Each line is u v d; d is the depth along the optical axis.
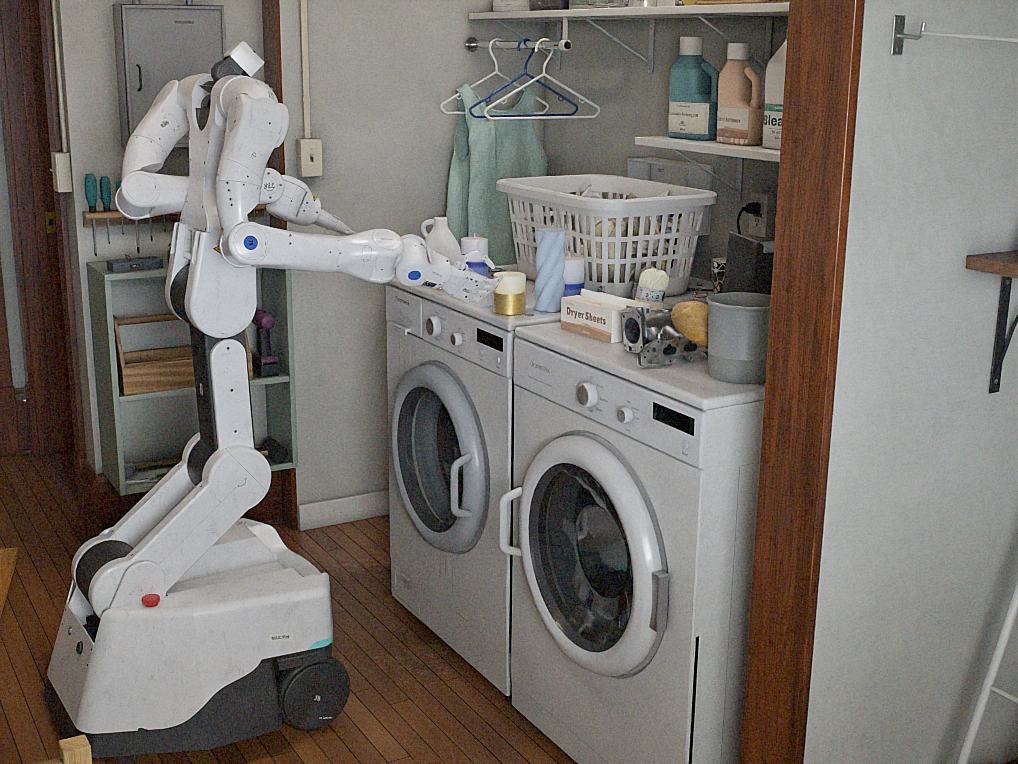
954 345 2.055
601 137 4.078
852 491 2.016
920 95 1.886
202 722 2.822
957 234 1.997
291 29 3.859
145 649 2.788
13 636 3.484
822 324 1.922
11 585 3.812
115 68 3.735
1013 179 2.033
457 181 4.073
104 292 3.643
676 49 3.685
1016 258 1.992
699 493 2.312
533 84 4.320
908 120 1.886
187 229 2.877
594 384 2.570
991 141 1.986
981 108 1.958
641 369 2.471
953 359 2.062
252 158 2.558
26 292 4.824
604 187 3.546
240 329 2.839
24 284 4.819
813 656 2.063
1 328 4.876
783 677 2.105
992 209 2.025
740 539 2.386
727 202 3.571
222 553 3.173
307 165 3.945
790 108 1.924
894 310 1.966
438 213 4.257
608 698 2.681
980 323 2.075
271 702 2.897
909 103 1.879
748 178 3.480
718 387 2.346
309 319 4.115
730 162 3.538
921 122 1.900
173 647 2.798
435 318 3.178
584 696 2.768
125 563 2.823
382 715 3.097
